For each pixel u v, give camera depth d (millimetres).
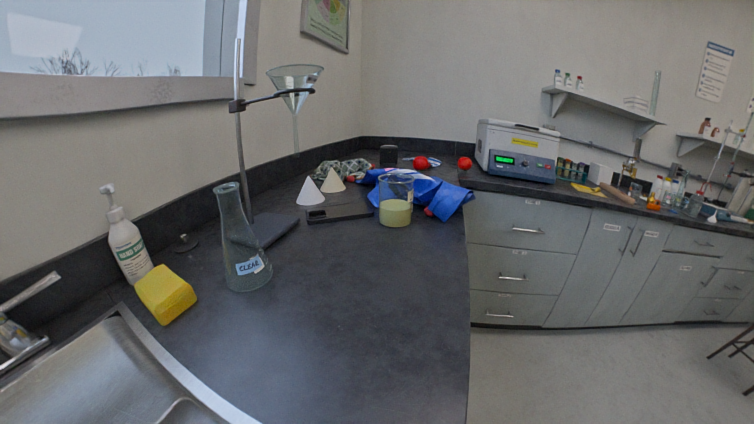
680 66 623
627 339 894
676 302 734
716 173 735
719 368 472
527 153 872
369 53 1269
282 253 383
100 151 204
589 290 909
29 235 114
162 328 190
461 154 1385
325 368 195
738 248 482
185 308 229
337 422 143
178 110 352
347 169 874
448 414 150
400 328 249
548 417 651
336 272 343
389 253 394
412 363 205
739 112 526
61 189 152
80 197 181
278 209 564
